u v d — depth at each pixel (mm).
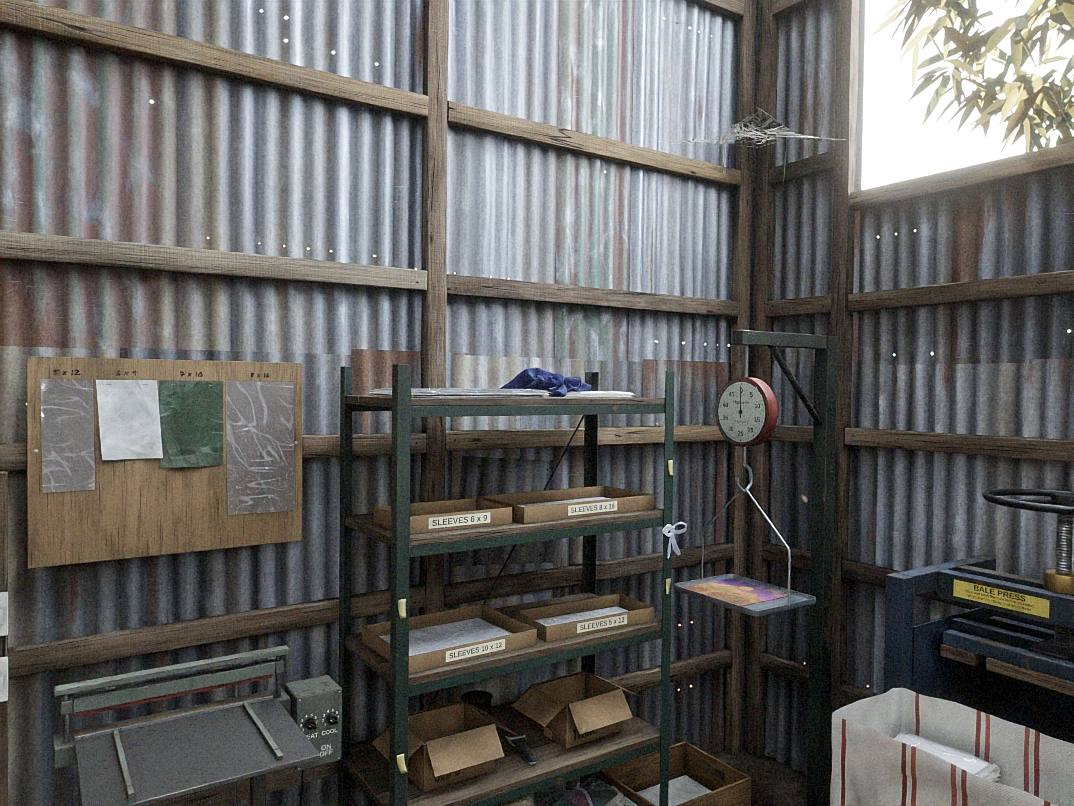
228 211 2365
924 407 2939
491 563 2869
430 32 2642
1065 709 2356
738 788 2926
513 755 2454
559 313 3050
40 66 2082
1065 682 2039
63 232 2131
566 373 3056
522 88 2929
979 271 2765
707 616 3541
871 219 3116
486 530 2216
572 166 3069
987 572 2366
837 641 3187
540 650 2330
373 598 2579
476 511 2253
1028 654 2122
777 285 3515
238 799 2356
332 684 2146
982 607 2518
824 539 2983
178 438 2222
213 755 1736
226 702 2020
